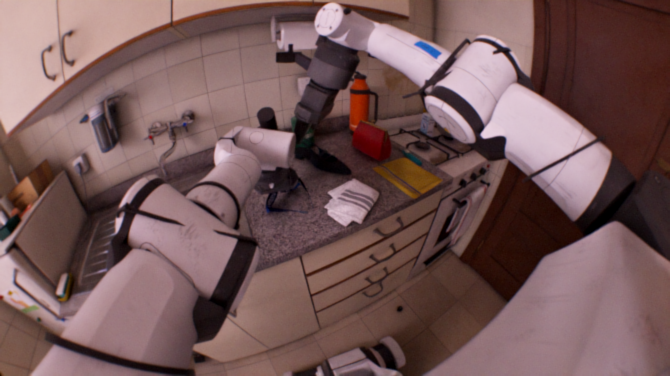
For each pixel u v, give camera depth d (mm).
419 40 239
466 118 182
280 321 709
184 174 768
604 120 304
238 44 641
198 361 736
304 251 502
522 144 152
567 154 105
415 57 239
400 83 1119
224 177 239
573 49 327
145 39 289
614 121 247
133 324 57
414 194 634
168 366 58
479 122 183
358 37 319
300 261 557
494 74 162
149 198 123
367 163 799
